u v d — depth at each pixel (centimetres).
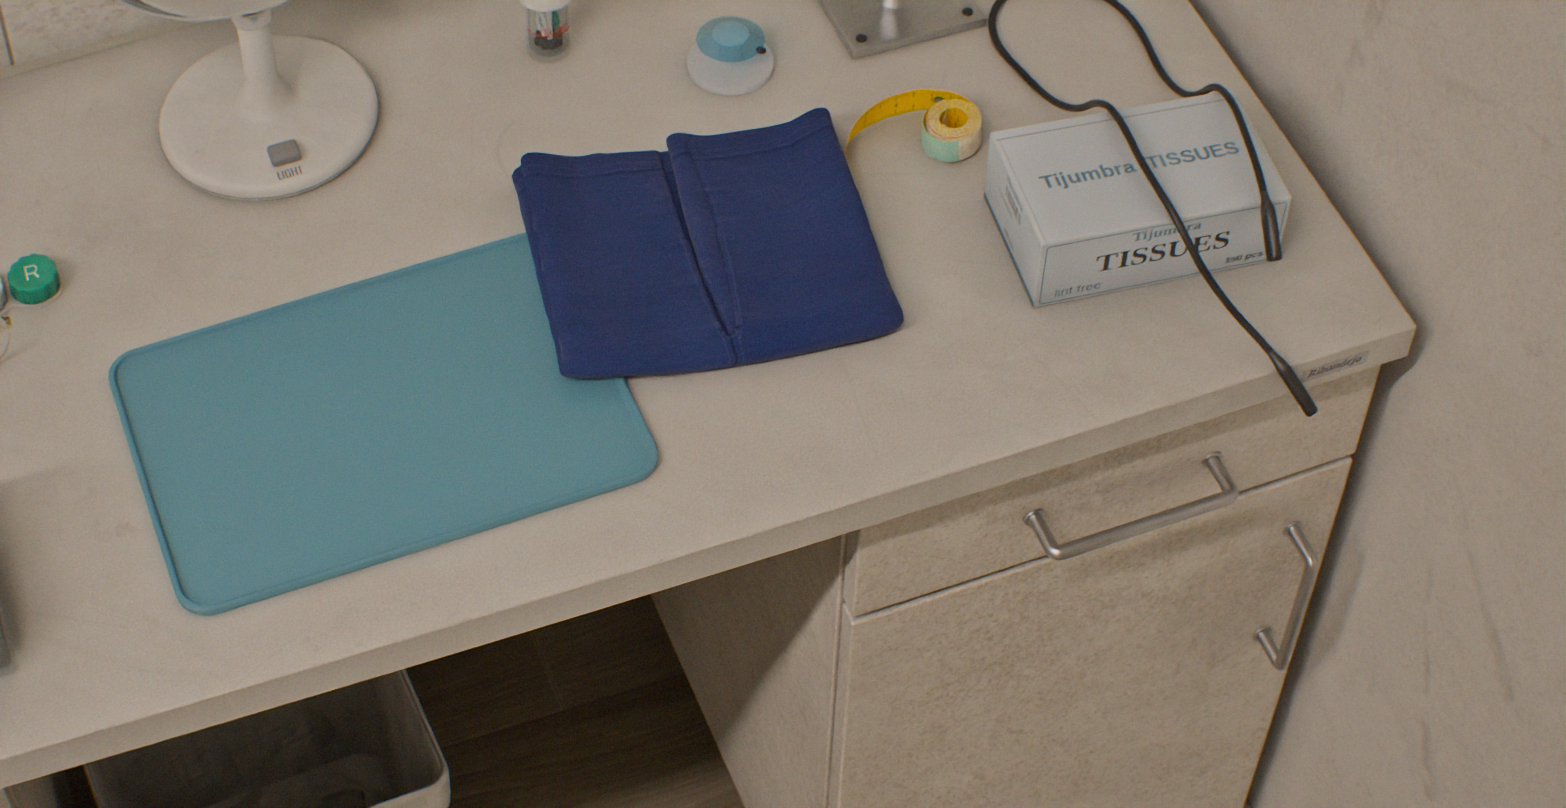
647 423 160.2
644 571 154.0
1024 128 168.1
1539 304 154.7
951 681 181.4
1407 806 191.1
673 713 236.7
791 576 182.1
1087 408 161.6
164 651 149.0
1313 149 177.8
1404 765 189.8
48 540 153.7
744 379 162.5
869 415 160.9
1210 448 171.6
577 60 179.8
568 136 175.3
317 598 151.6
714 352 161.7
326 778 222.0
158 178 172.4
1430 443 173.1
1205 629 190.1
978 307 166.5
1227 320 166.3
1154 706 196.1
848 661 174.5
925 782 191.1
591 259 165.5
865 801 189.8
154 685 147.6
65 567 152.5
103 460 157.6
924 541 166.7
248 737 215.8
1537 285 154.3
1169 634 188.5
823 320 162.8
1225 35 185.7
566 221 167.1
